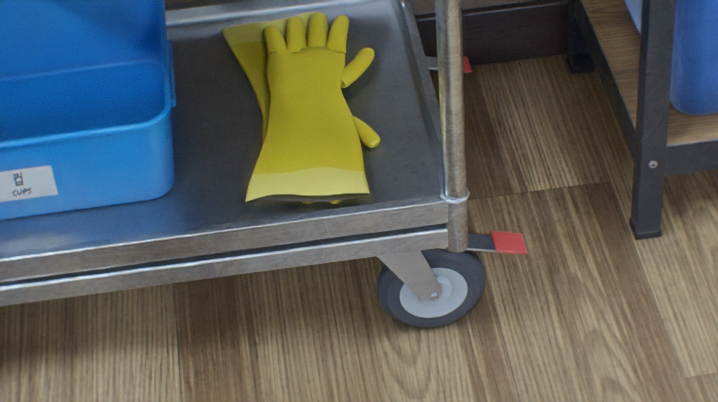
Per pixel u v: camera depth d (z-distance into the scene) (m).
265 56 1.955
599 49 2.054
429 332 1.882
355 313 1.913
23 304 1.958
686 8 1.844
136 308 1.941
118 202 1.772
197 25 2.033
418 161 1.803
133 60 1.971
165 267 1.727
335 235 1.726
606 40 2.061
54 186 1.743
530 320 1.887
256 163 1.777
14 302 1.730
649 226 1.968
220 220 1.747
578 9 2.151
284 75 1.890
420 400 1.803
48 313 1.944
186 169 1.817
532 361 1.837
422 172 1.788
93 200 1.765
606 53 2.040
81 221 1.760
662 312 1.883
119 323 1.924
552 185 2.067
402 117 1.865
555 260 1.961
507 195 2.058
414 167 1.795
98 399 1.832
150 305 1.944
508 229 2.009
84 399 1.833
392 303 1.844
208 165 1.820
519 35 2.247
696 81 1.900
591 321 1.879
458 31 1.576
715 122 1.922
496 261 1.966
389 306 1.847
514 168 2.097
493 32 2.238
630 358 1.831
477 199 2.055
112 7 1.923
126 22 1.938
